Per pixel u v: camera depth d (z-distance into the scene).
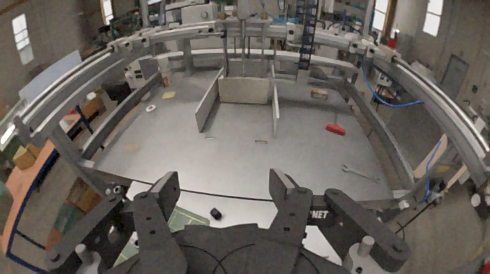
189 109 0.789
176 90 0.948
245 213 0.435
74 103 0.415
